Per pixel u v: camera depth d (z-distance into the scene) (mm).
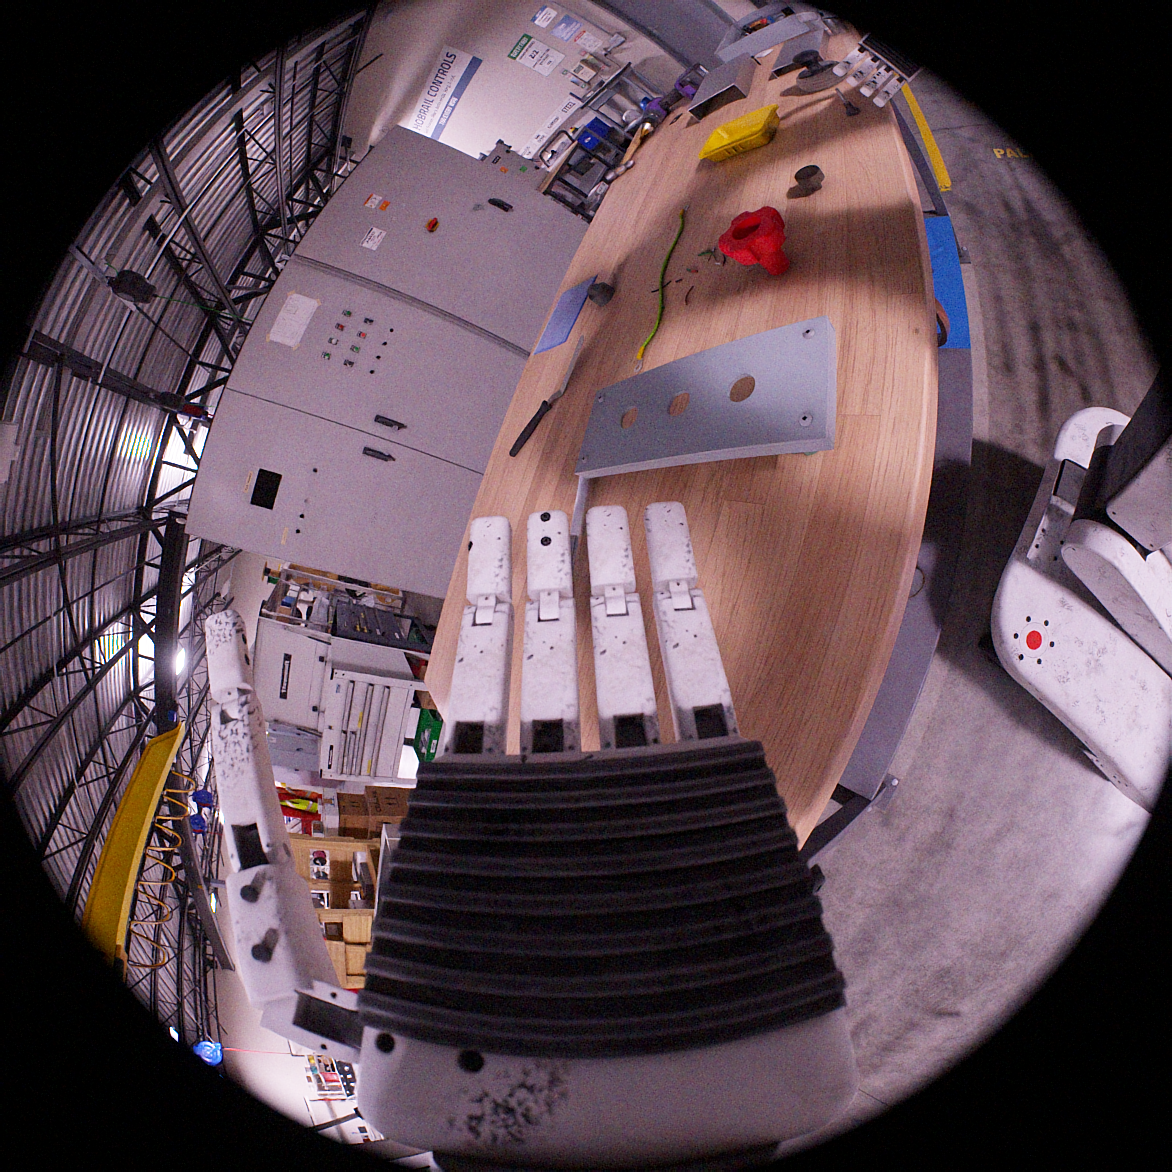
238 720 82
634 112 2625
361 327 1668
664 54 1775
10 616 951
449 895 52
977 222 588
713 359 266
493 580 127
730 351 254
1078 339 399
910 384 202
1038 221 377
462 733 99
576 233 2162
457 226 1744
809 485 260
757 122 341
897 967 501
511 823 66
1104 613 313
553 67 2176
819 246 269
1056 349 471
